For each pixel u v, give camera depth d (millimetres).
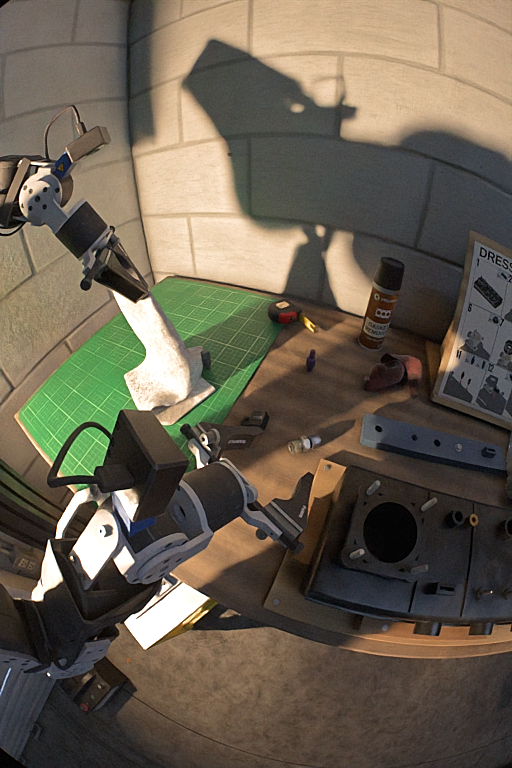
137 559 118
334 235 529
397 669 549
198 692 512
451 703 309
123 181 555
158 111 418
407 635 167
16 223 176
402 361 438
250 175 501
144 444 108
